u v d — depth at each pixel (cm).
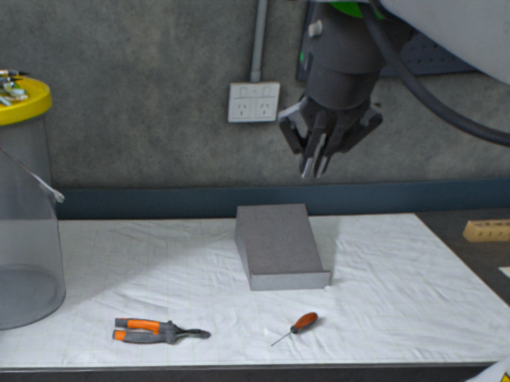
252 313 98.7
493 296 101.9
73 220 136.0
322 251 119.2
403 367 85.4
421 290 104.4
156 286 107.6
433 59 113.9
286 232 113.6
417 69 115.0
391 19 27.9
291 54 114.1
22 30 111.2
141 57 114.2
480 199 134.1
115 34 111.5
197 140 125.8
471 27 20.5
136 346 90.7
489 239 120.6
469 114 123.3
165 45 112.7
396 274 109.8
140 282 109.0
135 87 118.1
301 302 101.6
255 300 102.5
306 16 109.0
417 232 126.0
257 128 124.1
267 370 85.7
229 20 110.0
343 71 50.5
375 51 48.5
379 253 117.8
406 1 24.0
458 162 130.6
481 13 19.7
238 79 117.1
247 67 115.6
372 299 102.0
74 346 90.9
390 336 91.9
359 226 129.7
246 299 102.9
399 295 103.0
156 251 120.7
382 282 107.3
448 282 106.6
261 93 116.2
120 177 131.9
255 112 118.9
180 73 116.2
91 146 126.7
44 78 117.0
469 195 133.3
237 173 131.4
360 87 53.2
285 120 59.7
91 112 121.6
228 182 132.9
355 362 86.2
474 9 19.9
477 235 119.9
